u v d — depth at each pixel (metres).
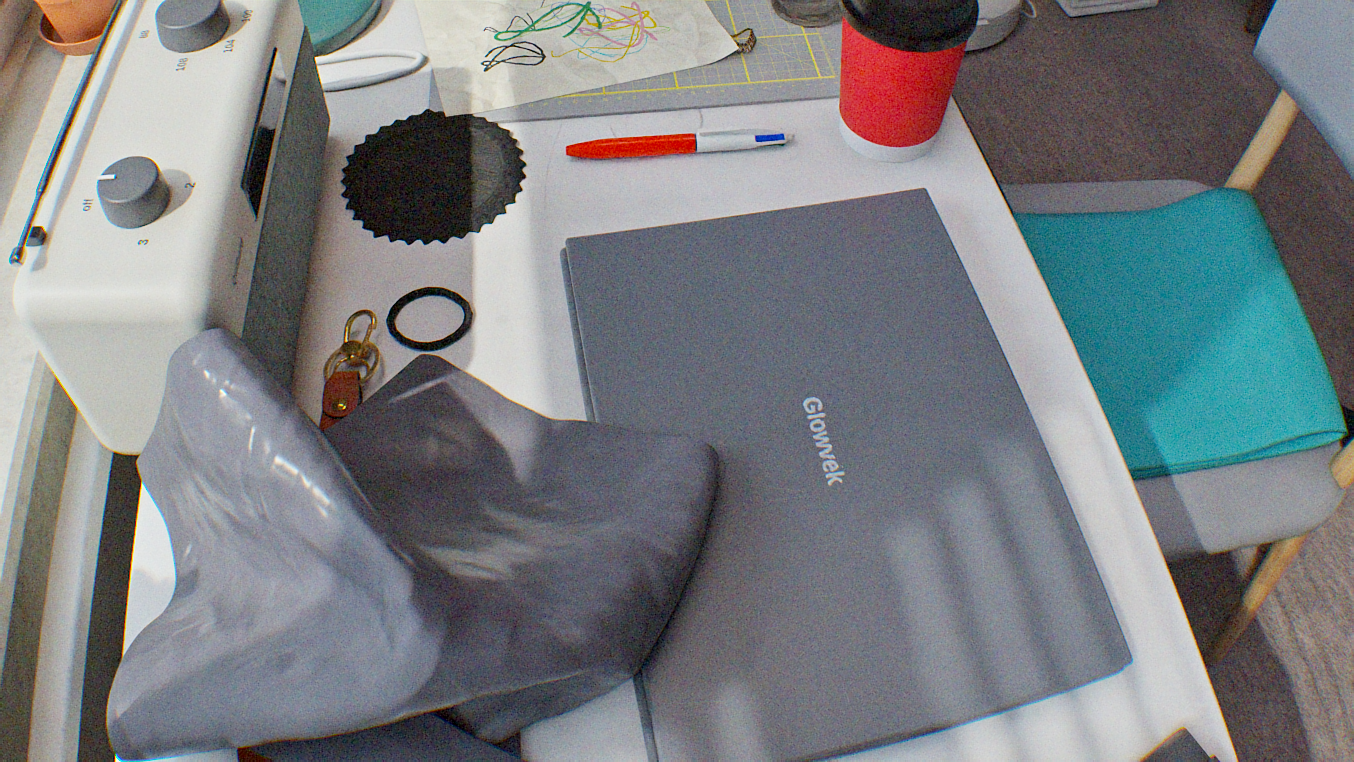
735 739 0.397
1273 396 0.805
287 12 0.610
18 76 0.714
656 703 0.411
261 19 0.582
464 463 0.521
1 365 0.517
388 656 0.361
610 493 0.479
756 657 0.427
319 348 0.585
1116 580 0.457
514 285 0.620
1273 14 0.915
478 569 0.410
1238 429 0.803
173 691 0.372
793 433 0.518
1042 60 1.943
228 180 0.489
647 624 0.406
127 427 0.489
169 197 0.472
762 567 0.462
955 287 0.585
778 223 0.627
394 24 0.816
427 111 0.729
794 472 0.500
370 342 0.579
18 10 0.753
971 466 0.496
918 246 0.609
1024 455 0.498
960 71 1.923
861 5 0.628
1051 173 1.715
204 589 0.453
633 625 0.398
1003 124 1.811
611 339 0.566
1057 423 0.532
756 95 0.739
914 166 0.687
